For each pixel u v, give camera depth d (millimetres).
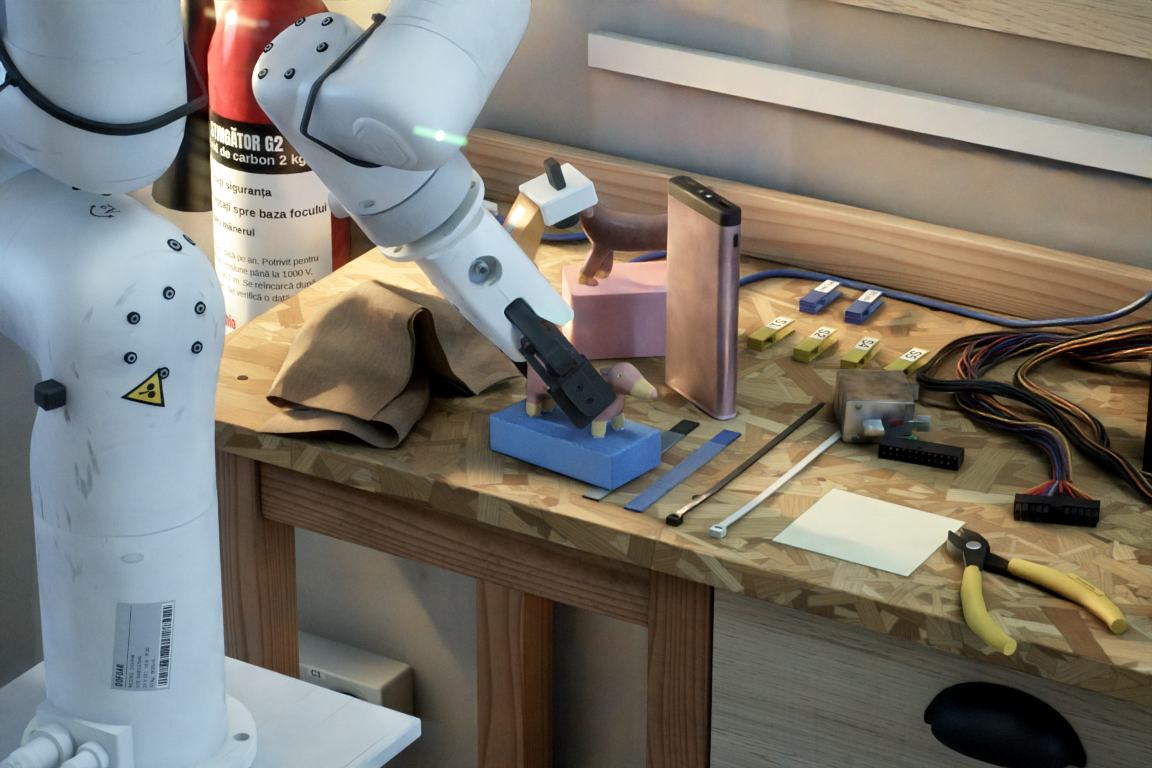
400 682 2777
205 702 1765
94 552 1705
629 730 2693
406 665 2789
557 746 2739
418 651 2780
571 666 2700
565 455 2097
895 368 2235
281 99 1917
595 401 2066
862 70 2359
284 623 2310
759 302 2357
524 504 2072
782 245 2413
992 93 2313
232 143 2527
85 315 1640
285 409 2186
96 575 1711
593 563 2119
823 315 2337
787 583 1989
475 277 2002
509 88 2522
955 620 1938
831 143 2395
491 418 2129
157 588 1718
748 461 2123
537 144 2500
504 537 2149
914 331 2313
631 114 2474
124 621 1720
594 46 2448
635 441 2090
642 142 2478
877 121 2349
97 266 1642
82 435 1675
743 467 2115
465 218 1985
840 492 2085
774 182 2431
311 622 2831
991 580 1982
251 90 2501
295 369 2177
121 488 1688
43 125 1617
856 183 2396
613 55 2443
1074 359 2271
